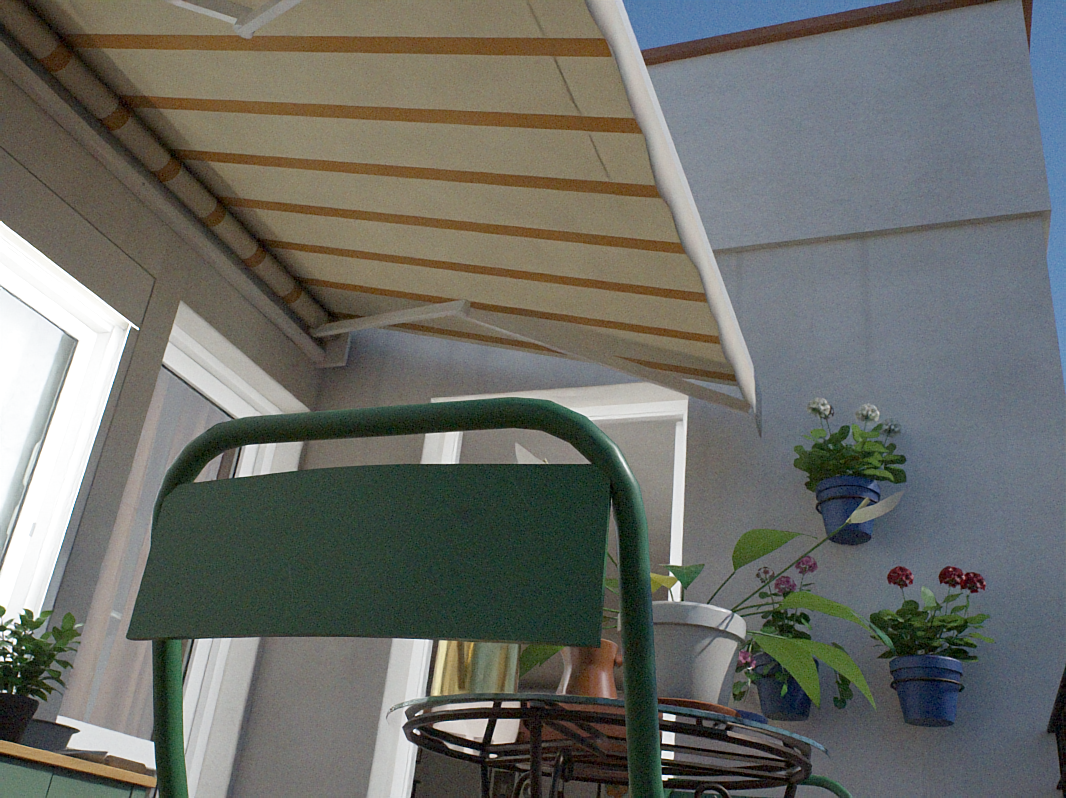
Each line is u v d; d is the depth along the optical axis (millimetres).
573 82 2260
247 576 743
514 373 3803
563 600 662
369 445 3882
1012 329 3230
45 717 2745
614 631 8435
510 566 681
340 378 4079
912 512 3081
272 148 2999
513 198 2783
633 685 681
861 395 3302
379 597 693
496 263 3161
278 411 4025
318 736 3415
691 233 2454
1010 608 2871
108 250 3082
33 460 2990
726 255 3718
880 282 3459
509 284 3259
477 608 673
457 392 3853
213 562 765
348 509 733
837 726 2886
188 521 796
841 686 2801
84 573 2903
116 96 3054
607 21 1881
